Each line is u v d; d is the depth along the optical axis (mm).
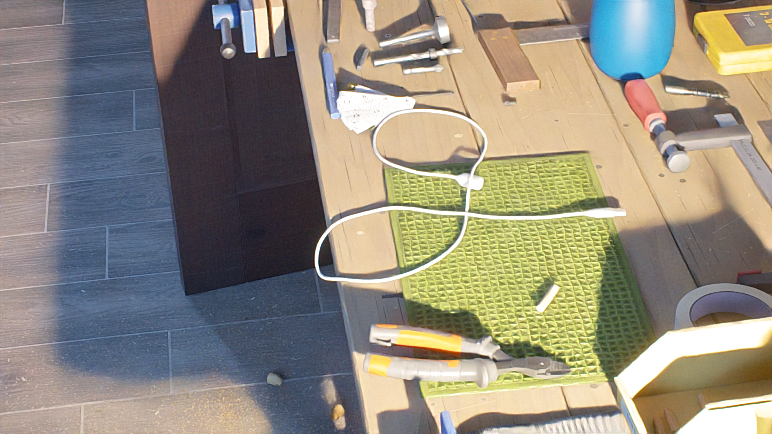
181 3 2581
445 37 2000
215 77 2675
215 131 2732
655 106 1828
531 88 1913
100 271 2992
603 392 1465
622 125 1844
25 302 2921
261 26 2131
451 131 1846
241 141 2768
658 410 1439
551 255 1637
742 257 1628
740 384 1464
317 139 1842
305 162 2831
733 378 1461
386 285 1610
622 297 1575
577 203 1712
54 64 3653
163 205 3165
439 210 1710
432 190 1742
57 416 2662
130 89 3547
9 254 3047
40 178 3262
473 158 1798
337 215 1714
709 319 1547
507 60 1949
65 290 2947
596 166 1775
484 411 1450
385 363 1462
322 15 2093
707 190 1729
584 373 1484
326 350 2778
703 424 1342
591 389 1469
